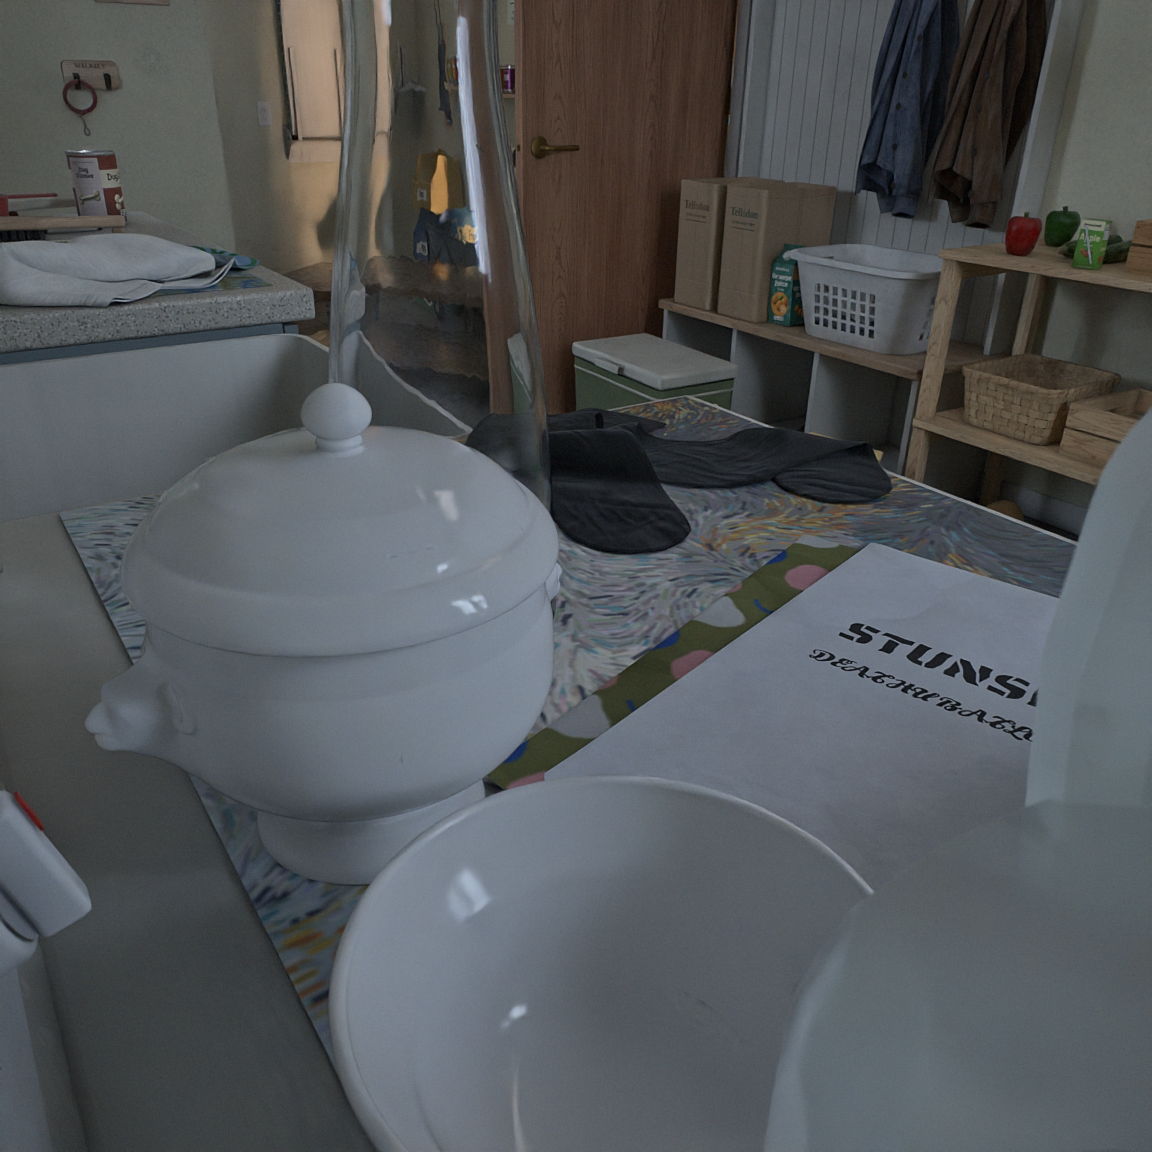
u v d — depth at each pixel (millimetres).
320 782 252
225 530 245
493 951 243
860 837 318
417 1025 214
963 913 81
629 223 3439
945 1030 70
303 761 249
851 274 2790
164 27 3494
